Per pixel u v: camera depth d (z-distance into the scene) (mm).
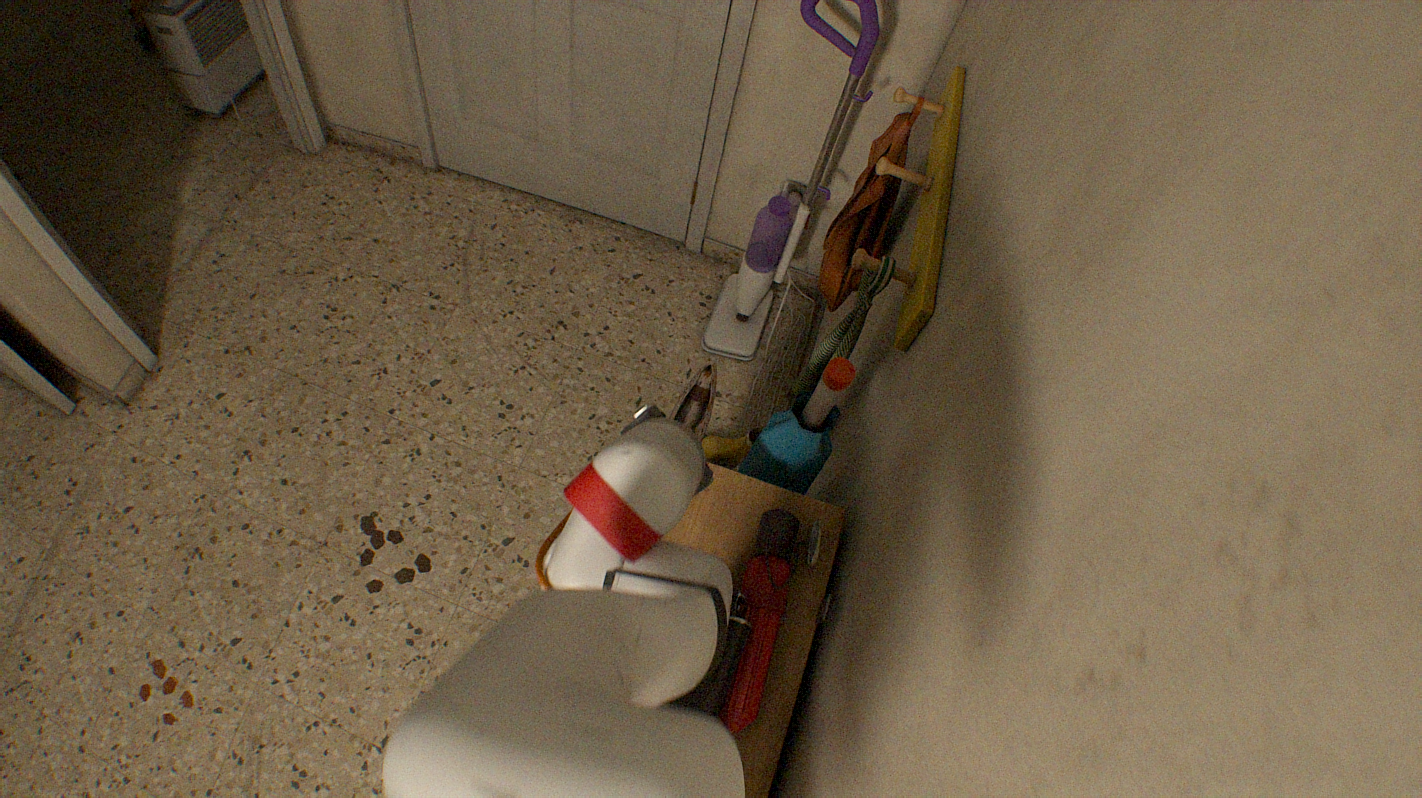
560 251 2157
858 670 596
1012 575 386
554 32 1655
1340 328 189
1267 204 246
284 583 1556
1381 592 144
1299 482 192
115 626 1398
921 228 933
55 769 1185
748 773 667
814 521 809
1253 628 191
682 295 2152
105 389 1604
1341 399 182
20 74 2213
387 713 1469
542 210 2224
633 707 256
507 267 2099
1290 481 196
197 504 1594
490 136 2055
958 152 929
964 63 1089
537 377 1943
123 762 1252
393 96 1998
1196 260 294
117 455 1599
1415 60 162
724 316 2096
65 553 1441
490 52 1766
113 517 1521
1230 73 292
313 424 1762
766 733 689
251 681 1429
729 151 1851
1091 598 297
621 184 2088
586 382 1961
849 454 996
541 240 2166
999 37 875
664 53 1639
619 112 1845
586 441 1880
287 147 2198
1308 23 228
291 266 1977
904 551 600
